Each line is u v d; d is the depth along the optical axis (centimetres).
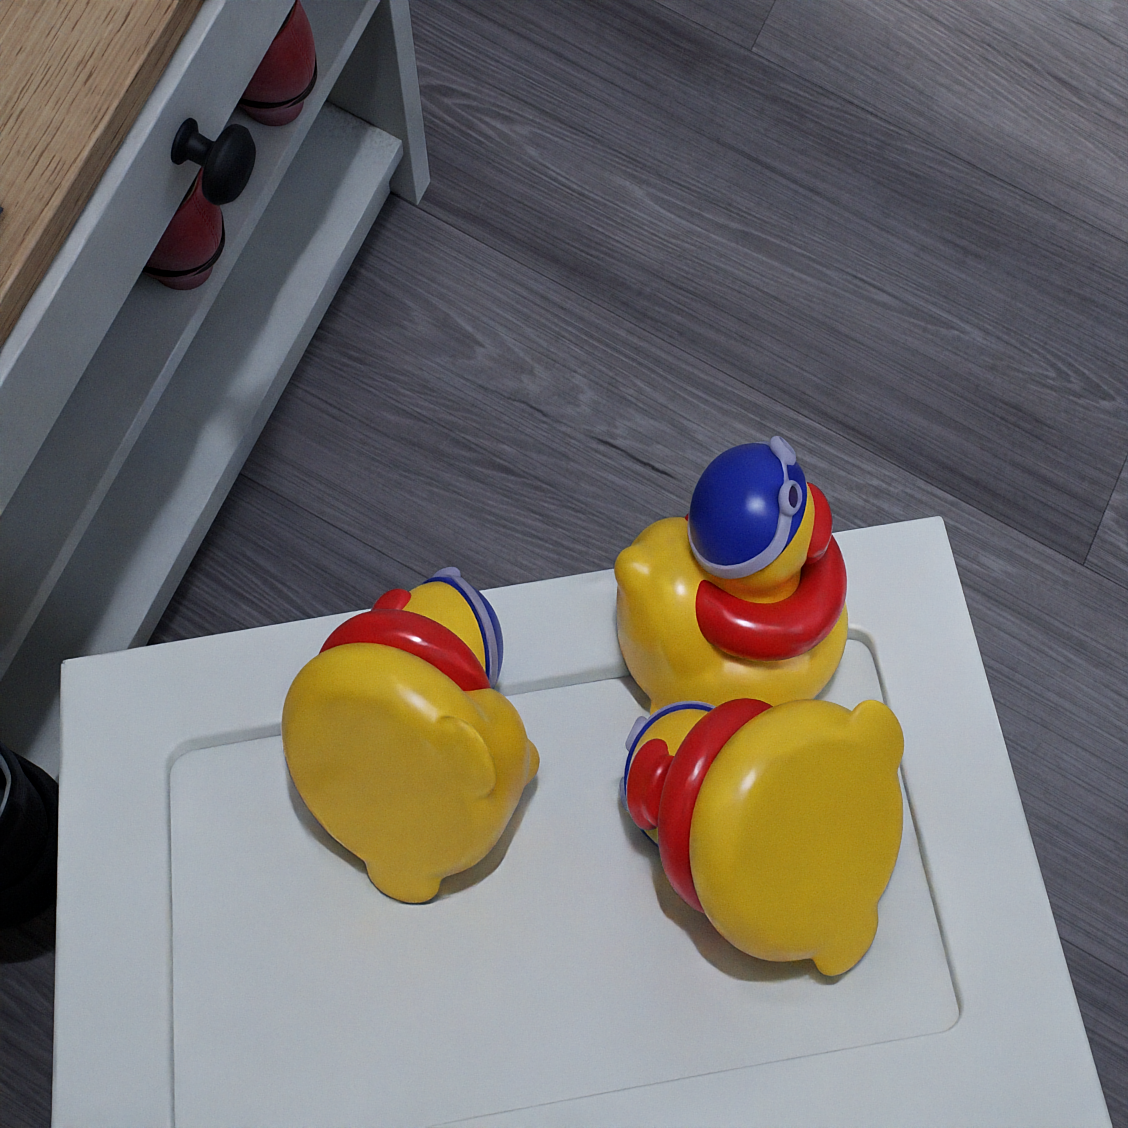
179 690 87.2
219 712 86.6
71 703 87.0
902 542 90.3
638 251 154.2
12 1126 135.4
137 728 86.3
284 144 129.2
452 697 78.6
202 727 86.2
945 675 86.6
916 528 90.6
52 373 105.9
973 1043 78.0
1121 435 150.9
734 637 82.6
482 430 149.9
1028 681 145.4
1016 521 148.8
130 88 103.3
